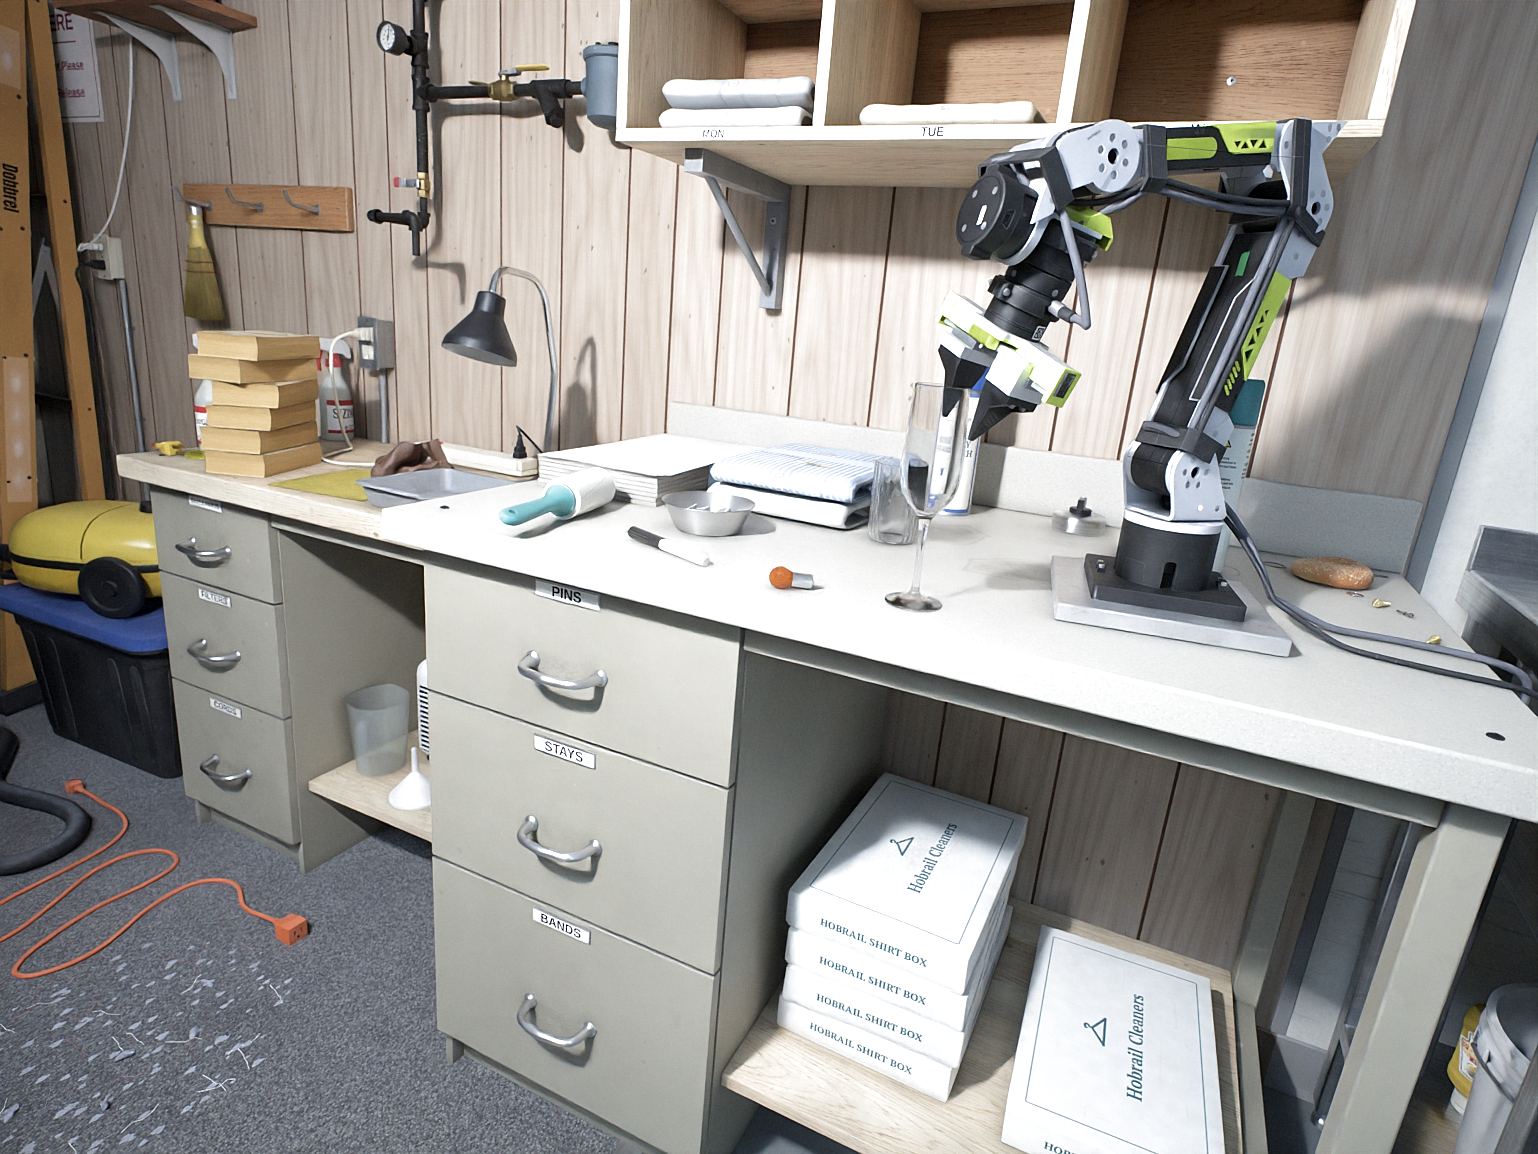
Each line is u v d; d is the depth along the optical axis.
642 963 1.083
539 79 1.612
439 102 1.721
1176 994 1.249
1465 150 1.073
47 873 1.671
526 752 1.092
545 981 1.170
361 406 1.997
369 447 1.897
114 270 2.244
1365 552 1.189
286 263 2.002
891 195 1.382
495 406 1.826
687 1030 1.075
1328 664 0.795
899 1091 1.116
